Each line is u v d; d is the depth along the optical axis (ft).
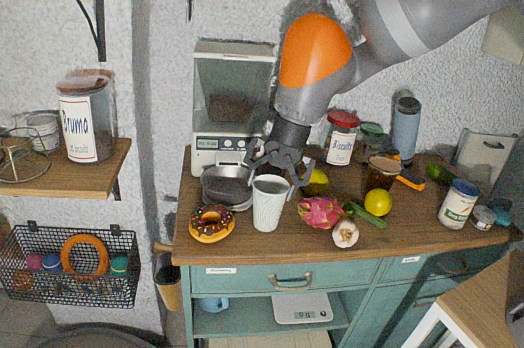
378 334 3.133
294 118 1.971
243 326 2.793
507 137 3.819
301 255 2.168
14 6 1.838
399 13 1.322
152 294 3.490
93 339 3.312
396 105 2.995
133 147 2.539
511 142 3.875
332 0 2.830
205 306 2.842
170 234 4.043
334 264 2.358
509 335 1.561
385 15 1.371
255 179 2.282
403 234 2.429
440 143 3.834
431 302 2.702
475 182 4.154
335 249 2.232
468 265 2.692
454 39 3.137
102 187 1.868
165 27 2.791
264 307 3.004
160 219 3.898
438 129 3.720
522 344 1.455
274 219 2.278
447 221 2.523
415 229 2.495
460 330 1.685
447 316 1.783
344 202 2.754
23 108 2.232
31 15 1.896
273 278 2.298
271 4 2.797
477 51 3.232
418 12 1.268
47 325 3.920
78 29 2.015
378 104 3.455
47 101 2.239
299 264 2.303
